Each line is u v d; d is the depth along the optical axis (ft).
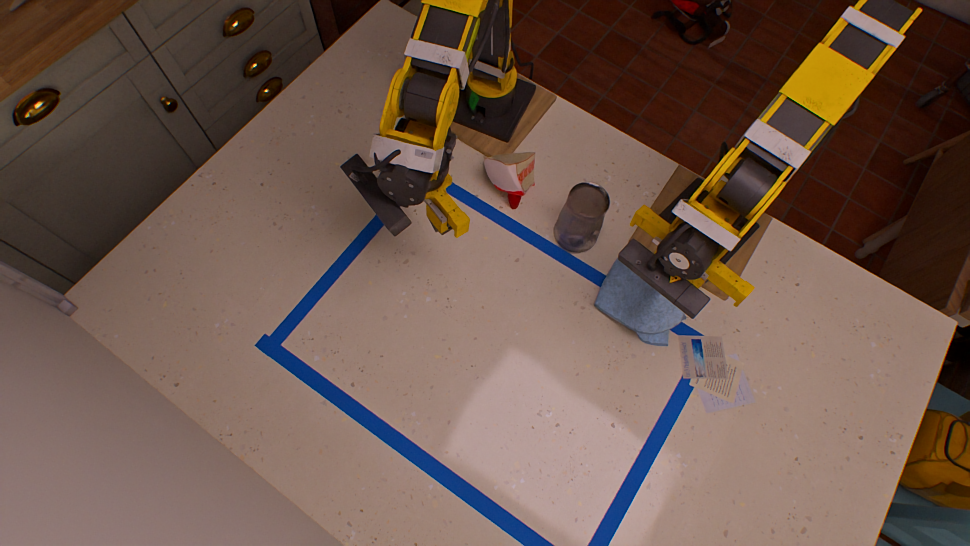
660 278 2.384
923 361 3.162
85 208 4.477
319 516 2.767
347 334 3.129
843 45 2.108
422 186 2.239
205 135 5.120
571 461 2.901
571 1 7.724
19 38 3.394
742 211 2.104
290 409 2.962
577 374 3.078
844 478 2.905
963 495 3.443
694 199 2.152
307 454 2.878
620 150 3.657
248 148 3.583
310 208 3.428
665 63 7.341
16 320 2.219
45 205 4.173
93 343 2.910
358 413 2.964
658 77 7.247
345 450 2.890
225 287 3.215
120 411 2.083
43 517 1.039
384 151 2.194
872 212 6.556
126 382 2.615
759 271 3.350
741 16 7.708
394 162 2.194
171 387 2.988
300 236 3.353
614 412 3.004
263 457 2.866
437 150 2.184
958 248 3.846
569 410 3.002
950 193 4.504
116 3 3.602
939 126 7.075
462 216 2.557
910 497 3.945
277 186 3.481
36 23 3.444
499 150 3.573
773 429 2.993
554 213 3.463
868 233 6.445
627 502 2.831
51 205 4.214
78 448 1.466
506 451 2.911
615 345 3.148
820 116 2.064
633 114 7.005
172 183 5.088
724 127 6.975
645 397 3.040
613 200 3.510
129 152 4.519
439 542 2.737
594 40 7.465
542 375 3.071
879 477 2.912
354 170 2.365
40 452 1.282
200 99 4.805
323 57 3.887
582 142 3.673
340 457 2.877
